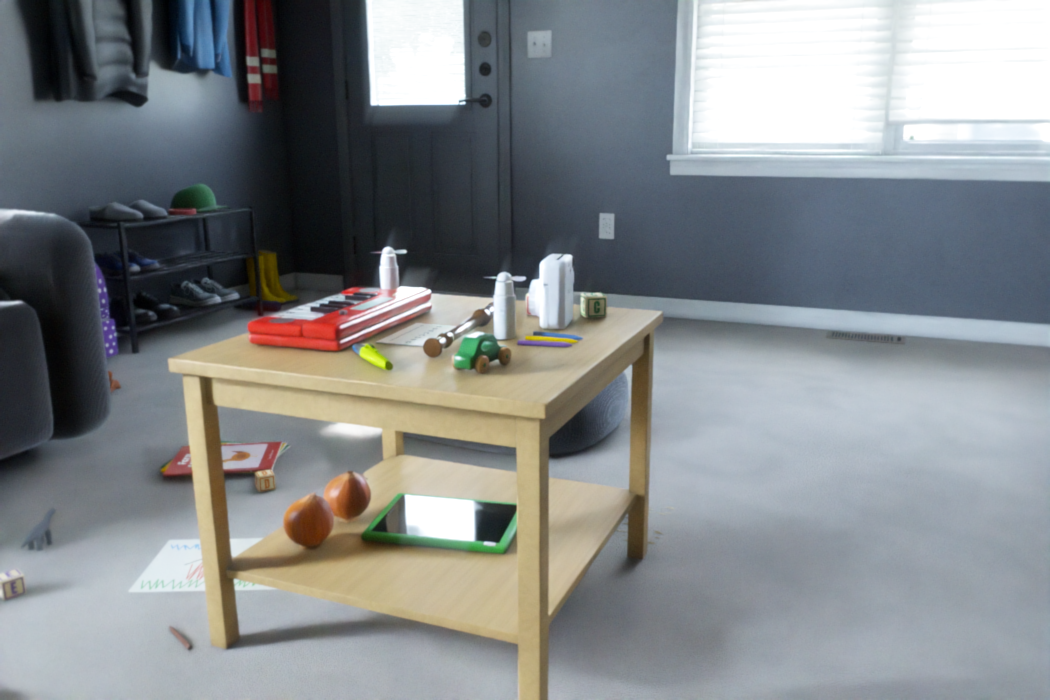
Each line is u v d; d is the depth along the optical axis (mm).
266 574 1428
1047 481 2150
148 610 1587
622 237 4025
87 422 2290
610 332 1505
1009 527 1904
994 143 3441
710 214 3852
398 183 4399
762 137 3726
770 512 1982
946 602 1605
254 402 1333
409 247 4465
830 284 3730
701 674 1397
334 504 1575
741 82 3715
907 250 3587
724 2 3652
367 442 2429
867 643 1479
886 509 1995
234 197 4268
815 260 3731
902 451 2350
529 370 1273
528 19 3957
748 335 3658
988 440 2431
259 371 1285
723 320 3925
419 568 1445
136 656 1449
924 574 1706
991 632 1510
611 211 4016
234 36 4169
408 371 1270
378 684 1374
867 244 3639
